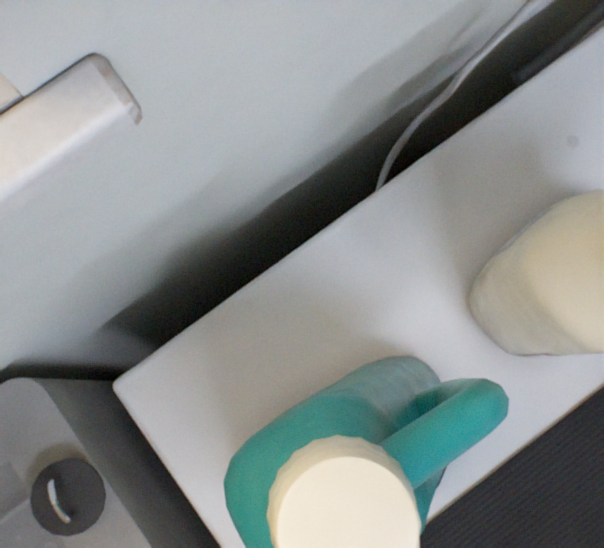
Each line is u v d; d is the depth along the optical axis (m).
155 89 0.337
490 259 0.573
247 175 0.543
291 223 0.799
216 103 0.395
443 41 0.571
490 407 0.380
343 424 0.372
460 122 0.935
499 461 0.571
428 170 0.601
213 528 0.564
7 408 0.545
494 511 0.563
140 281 0.606
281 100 0.454
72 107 0.272
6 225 0.359
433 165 0.602
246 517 0.387
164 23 0.294
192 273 0.702
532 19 0.700
